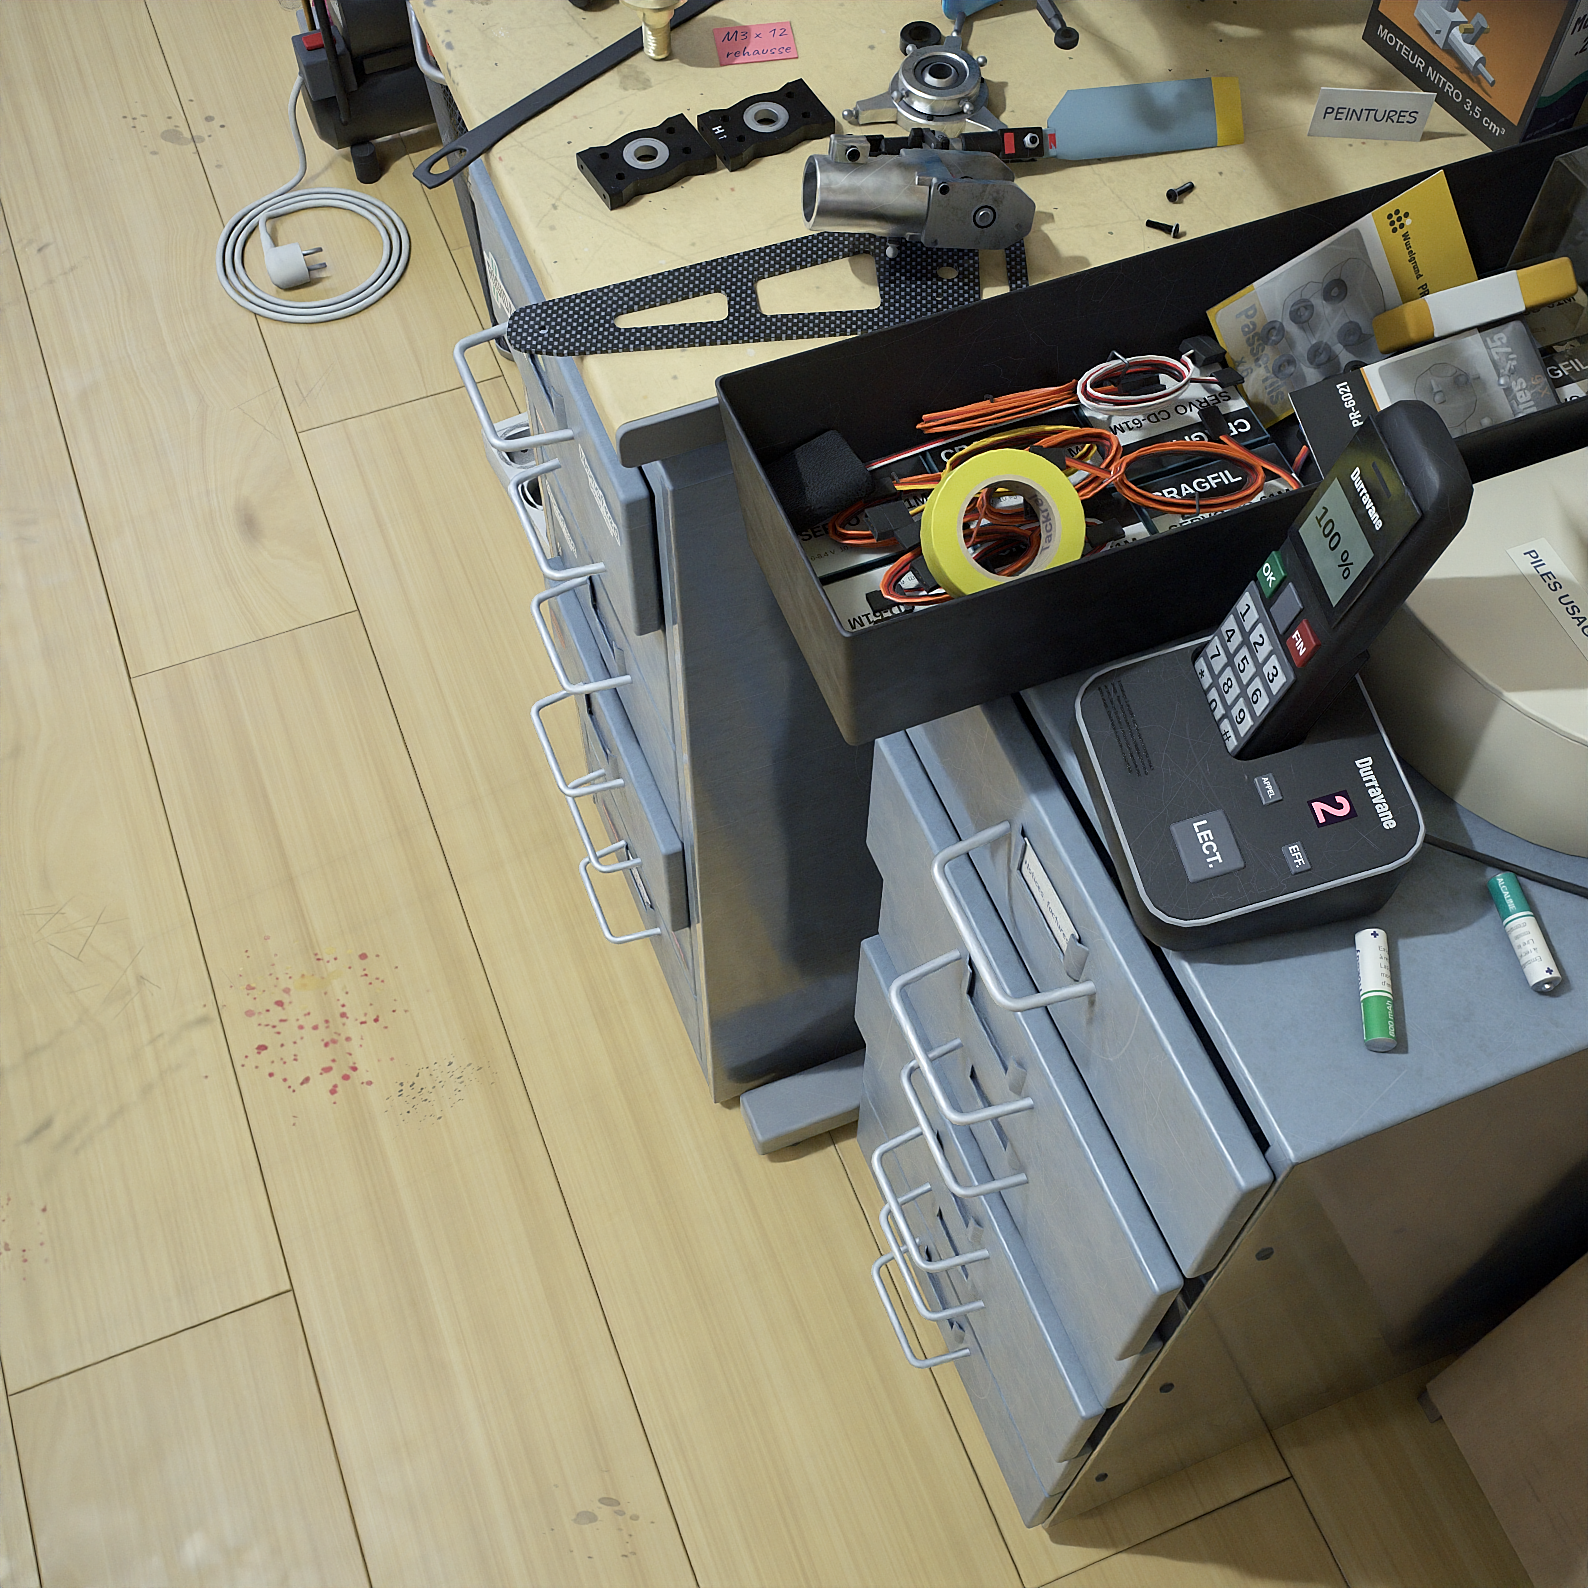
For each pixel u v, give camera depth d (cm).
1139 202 78.0
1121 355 71.4
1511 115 77.9
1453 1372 115.2
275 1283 129.7
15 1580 120.0
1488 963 66.5
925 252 76.1
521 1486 123.1
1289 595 62.8
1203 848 64.9
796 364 69.3
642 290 74.9
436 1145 134.9
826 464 70.5
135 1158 134.2
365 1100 136.6
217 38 195.8
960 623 64.8
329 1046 138.7
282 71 193.3
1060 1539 121.8
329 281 178.3
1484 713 65.6
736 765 97.3
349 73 174.6
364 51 174.1
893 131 80.0
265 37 196.0
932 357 71.6
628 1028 139.6
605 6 84.0
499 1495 122.8
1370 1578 120.9
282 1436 124.6
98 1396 125.8
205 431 168.8
